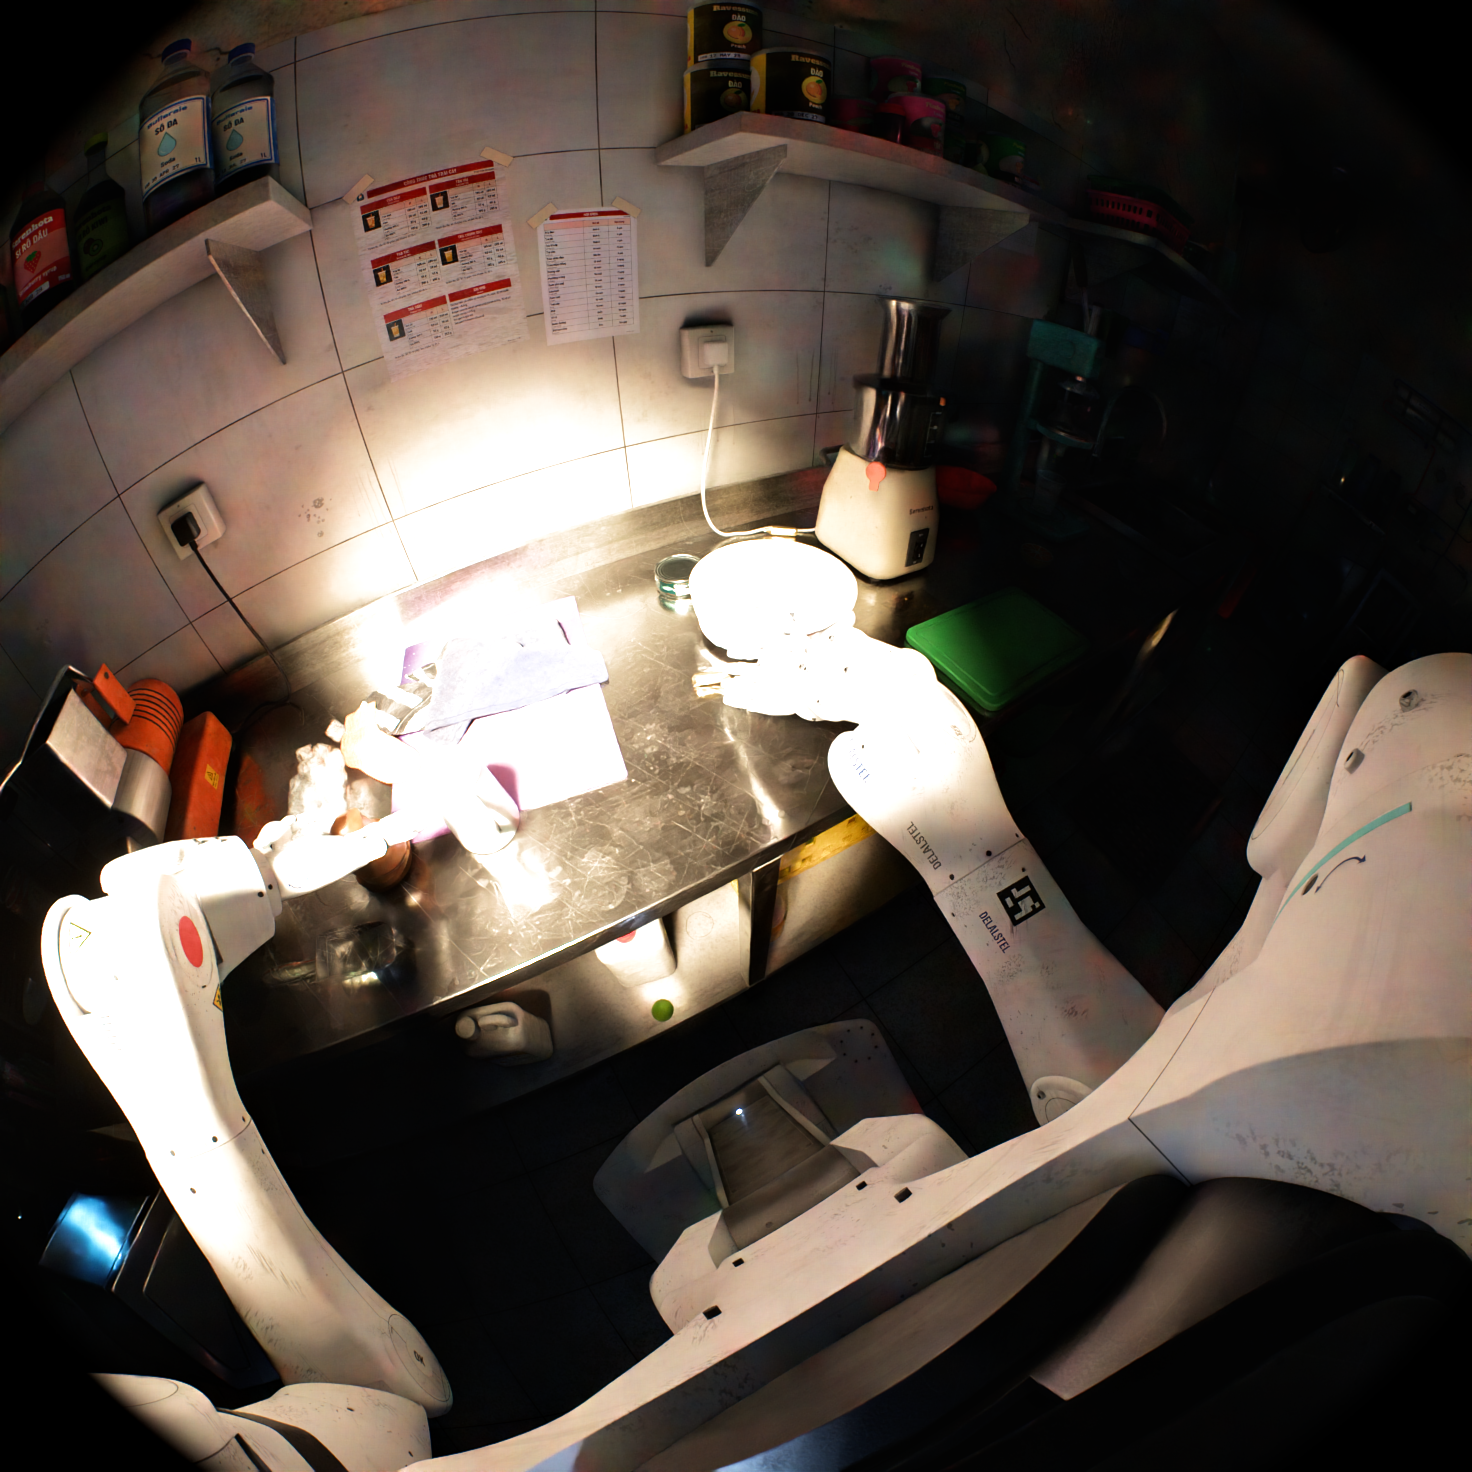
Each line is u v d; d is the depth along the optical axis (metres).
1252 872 1.295
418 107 0.258
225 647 0.603
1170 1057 0.067
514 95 0.305
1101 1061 0.234
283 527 0.564
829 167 0.487
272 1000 0.395
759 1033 1.109
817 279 0.721
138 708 0.422
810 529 0.983
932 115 0.380
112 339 0.209
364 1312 0.127
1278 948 0.056
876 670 0.397
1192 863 1.343
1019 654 0.744
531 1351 0.558
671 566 0.851
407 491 0.654
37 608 0.304
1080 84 0.441
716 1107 0.672
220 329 0.324
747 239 0.620
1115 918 1.252
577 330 0.622
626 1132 0.865
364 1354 0.099
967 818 0.329
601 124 0.391
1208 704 1.825
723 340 0.715
